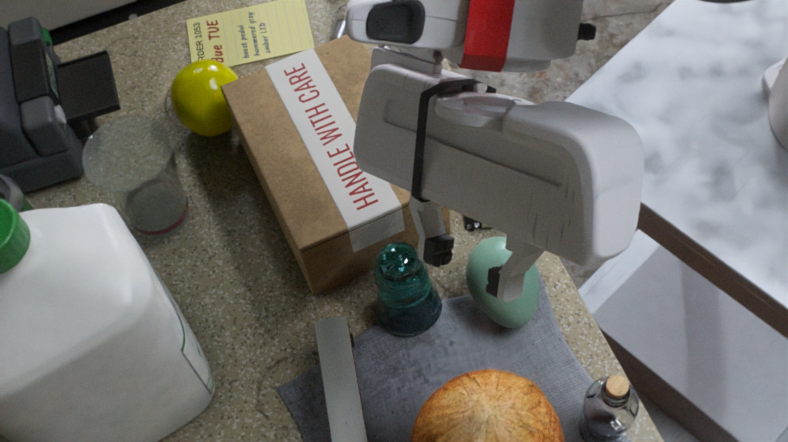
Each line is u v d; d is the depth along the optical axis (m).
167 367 0.696
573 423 0.759
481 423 0.624
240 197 0.894
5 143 0.842
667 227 0.990
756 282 0.941
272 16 1.003
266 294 0.840
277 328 0.823
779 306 0.932
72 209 0.650
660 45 1.099
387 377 0.791
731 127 1.035
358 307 0.827
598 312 1.509
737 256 0.956
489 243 0.786
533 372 0.784
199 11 1.017
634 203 0.512
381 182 0.788
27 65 0.870
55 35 1.098
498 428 0.623
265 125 0.828
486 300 0.773
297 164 0.804
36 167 0.879
